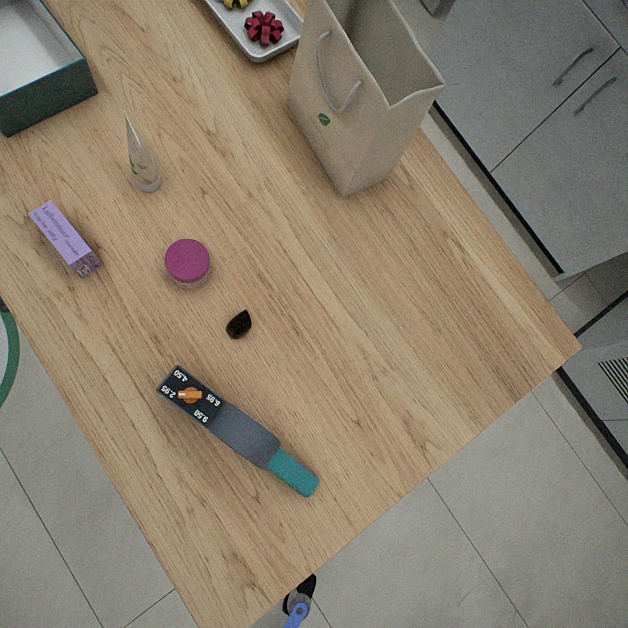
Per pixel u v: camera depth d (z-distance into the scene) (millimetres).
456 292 775
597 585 1593
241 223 737
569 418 1722
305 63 687
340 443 683
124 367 654
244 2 812
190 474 637
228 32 802
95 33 770
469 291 780
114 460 624
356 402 701
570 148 1474
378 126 598
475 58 1588
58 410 1424
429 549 1522
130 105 751
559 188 1583
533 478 1642
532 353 774
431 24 2055
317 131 747
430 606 1481
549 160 1558
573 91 1372
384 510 671
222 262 716
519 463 1646
